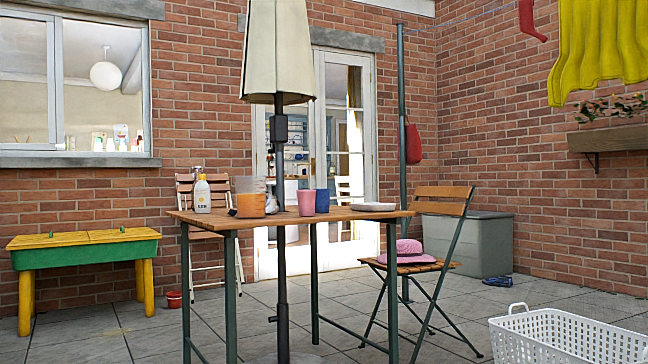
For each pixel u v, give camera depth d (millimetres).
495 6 4165
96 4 3247
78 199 3186
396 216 1728
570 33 2092
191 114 3574
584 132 3277
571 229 3565
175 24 3522
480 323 2659
